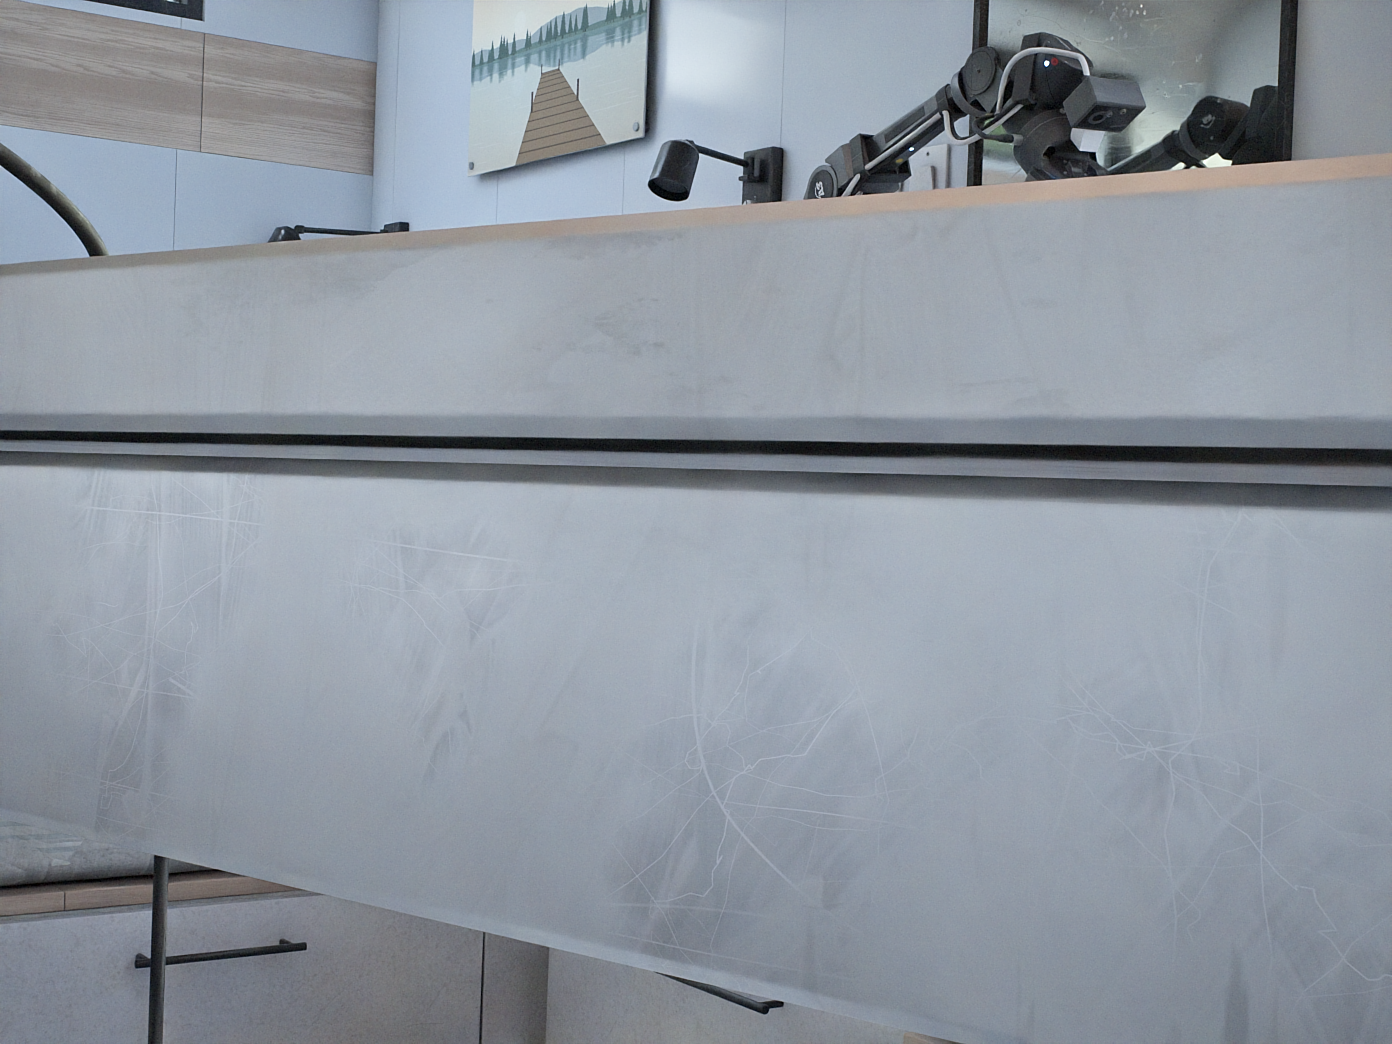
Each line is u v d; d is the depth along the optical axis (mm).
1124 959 118
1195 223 113
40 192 609
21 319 187
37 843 2167
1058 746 121
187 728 174
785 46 2806
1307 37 2076
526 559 149
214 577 172
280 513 167
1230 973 113
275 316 164
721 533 137
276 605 167
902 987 127
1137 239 115
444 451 218
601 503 144
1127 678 118
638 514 142
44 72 3503
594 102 3179
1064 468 186
